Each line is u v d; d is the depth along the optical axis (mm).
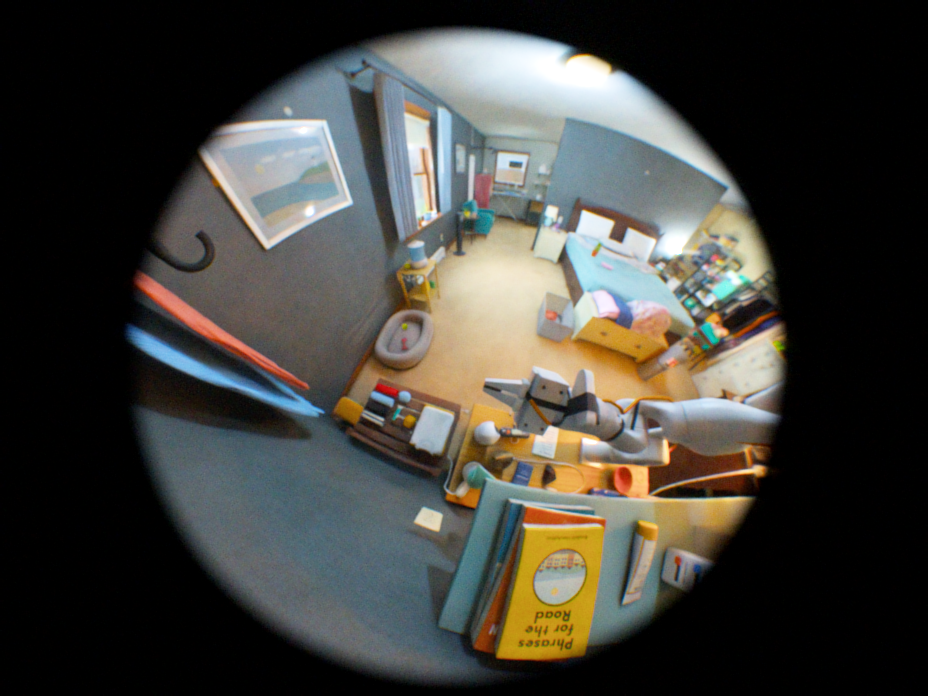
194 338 233
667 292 1507
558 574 81
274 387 490
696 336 1272
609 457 412
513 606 69
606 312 1301
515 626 57
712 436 93
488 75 535
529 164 2966
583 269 1780
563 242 2432
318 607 58
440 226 2413
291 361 859
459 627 75
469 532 145
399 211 1198
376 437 850
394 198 1083
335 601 71
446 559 204
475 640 56
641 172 1125
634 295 1355
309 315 921
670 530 95
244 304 506
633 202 1519
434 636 65
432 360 1686
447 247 2991
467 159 2330
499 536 133
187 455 94
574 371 1580
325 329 1090
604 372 1557
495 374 1591
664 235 1596
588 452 520
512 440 611
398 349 1694
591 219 2000
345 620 57
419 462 764
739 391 723
